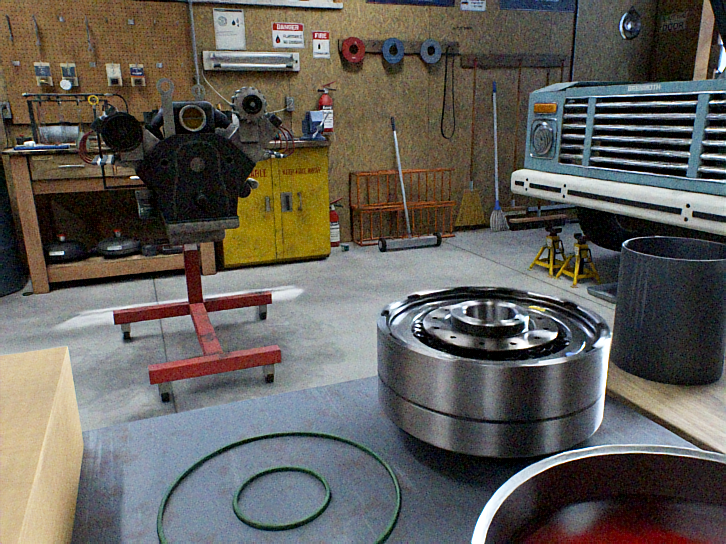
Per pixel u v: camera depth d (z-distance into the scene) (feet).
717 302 1.731
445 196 17.466
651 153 9.985
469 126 17.180
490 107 17.276
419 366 1.329
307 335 9.850
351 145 16.012
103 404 7.654
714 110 9.187
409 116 16.419
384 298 11.693
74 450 1.364
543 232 17.493
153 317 9.806
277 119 7.655
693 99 9.473
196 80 14.008
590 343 1.424
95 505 1.299
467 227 18.014
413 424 1.383
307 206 14.149
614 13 18.026
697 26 17.360
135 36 13.432
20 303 11.807
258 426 1.607
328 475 1.387
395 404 1.427
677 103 9.435
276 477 1.383
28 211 11.932
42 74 12.808
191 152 7.093
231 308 10.258
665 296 1.752
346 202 16.370
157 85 6.806
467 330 1.456
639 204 9.984
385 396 1.474
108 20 13.165
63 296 12.206
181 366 7.555
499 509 1.030
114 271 12.932
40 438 1.046
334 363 8.746
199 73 14.176
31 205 11.924
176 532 1.211
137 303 11.669
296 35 14.770
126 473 1.411
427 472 1.392
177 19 13.656
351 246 16.169
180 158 7.065
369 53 15.565
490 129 17.459
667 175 9.723
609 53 18.322
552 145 12.321
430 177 17.129
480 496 1.303
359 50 15.263
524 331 1.468
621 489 1.196
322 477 1.364
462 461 1.432
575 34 17.641
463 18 16.284
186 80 14.044
